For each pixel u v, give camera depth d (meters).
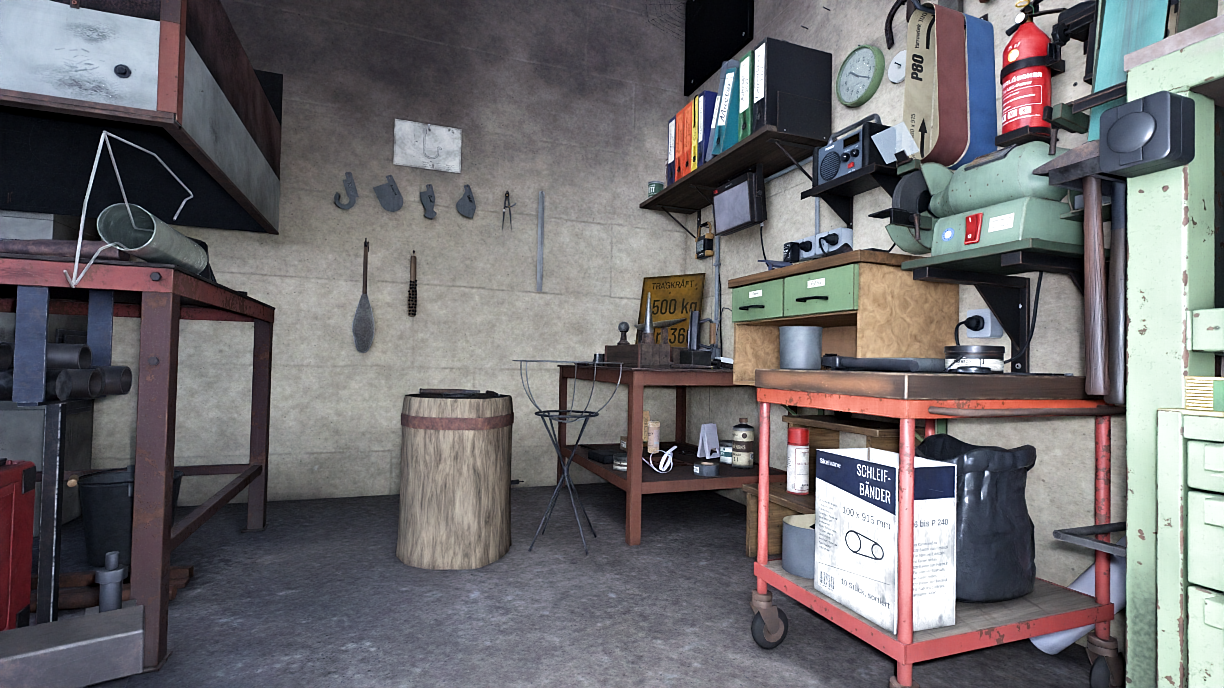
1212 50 0.622
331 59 2.548
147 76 1.122
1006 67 1.394
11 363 1.129
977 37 1.503
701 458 2.560
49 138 1.923
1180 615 0.583
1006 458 1.071
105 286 1.099
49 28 1.070
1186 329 0.636
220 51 1.414
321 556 1.782
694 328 2.238
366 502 2.459
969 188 1.282
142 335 1.123
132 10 1.117
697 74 3.022
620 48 3.036
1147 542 0.663
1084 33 1.305
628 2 3.056
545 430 2.867
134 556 1.114
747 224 2.328
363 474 2.572
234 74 1.539
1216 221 0.680
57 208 1.928
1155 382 0.660
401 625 1.334
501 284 2.800
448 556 1.699
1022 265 1.138
